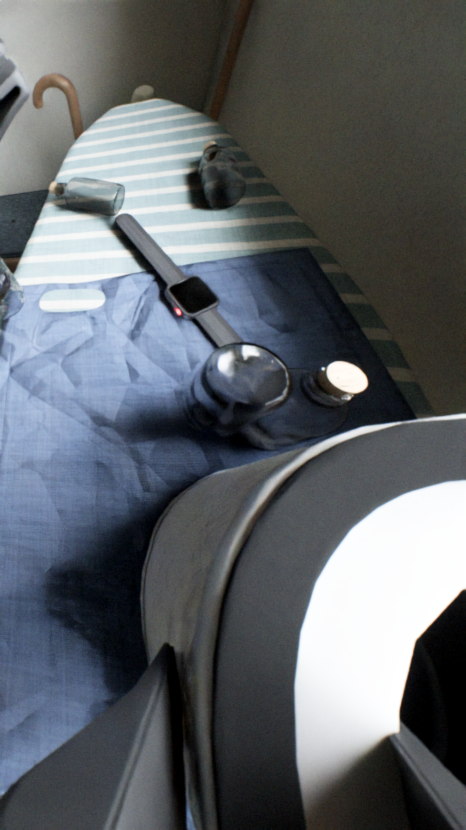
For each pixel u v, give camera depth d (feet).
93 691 0.576
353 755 0.201
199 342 0.881
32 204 3.546
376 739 0.203
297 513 0.266
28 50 2.660
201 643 0.255
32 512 0.759
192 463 0.730
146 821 0.184
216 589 0.261
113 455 0.781
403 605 0.231
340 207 1.153
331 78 1.184
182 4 2.281
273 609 0.239
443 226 0.787
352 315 0.825
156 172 1.336
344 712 0.212
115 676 0.579
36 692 0.594
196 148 1.356
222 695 0.222
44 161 3.546
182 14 2.329
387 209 0.952
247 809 0.194
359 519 0.255
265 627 0.235
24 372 0.968
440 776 0.173
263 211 1.083
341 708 0.213
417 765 0.180
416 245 0.860
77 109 2.397
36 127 3.224
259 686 0.220
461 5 0.728
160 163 1.362
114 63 2.656
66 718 0.566
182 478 0.719
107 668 0.588
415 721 0.471
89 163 1.493
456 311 0.759
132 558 0.665
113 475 0.758
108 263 1.131
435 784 0.169
